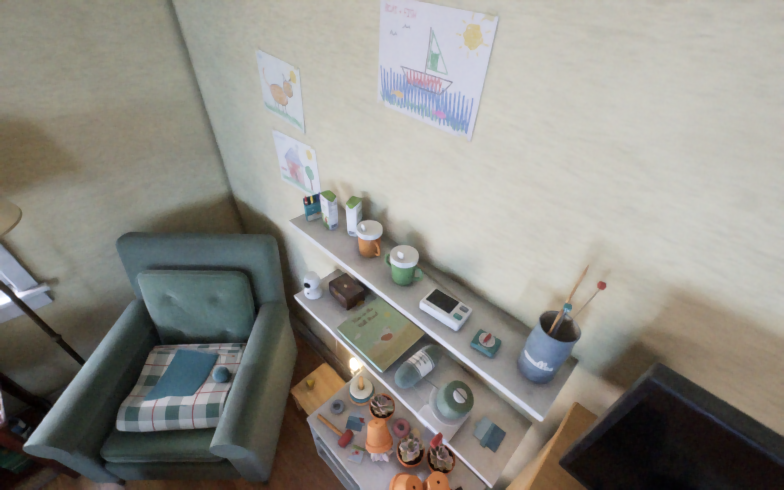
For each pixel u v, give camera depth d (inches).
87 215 60.54
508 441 37.07
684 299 21.75
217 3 45.24
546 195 25.09
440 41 25.36
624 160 20.58
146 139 61.47
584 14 18.75
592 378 29.80
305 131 44.36
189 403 55.55
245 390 53.75
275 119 48.52
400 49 28.17
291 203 57.89
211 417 55.31
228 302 62.95
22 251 56.45
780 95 15.20
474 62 24.27
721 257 19.39
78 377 54.41
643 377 17.37
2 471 58.02
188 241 61.77
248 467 54.93
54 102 50.84
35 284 59.31
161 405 55.18
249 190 69.63
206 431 56.20
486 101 25.04
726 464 15.59
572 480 25.60
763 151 16.35
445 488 45.72
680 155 18.61
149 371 60.59
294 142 47.56
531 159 24.64
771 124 15.78
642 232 21.69
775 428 21.45
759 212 17.42
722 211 18.44
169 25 56.16
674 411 16.30
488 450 36.30
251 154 60.39
